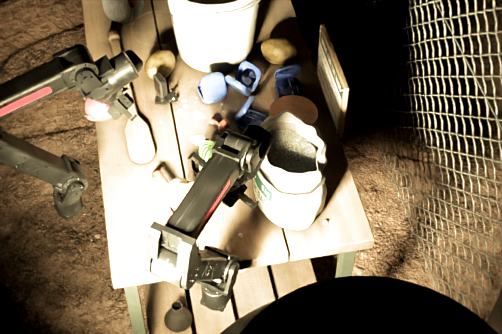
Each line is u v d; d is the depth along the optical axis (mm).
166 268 1518
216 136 2016
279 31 2427
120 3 2317
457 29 3489
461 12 3557
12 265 2754
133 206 2027
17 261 2764
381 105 3213
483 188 2959
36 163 1832
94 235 2830
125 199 2041
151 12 2479
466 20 3524
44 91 1699
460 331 989
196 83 2292
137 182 2074
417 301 1017
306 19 3527
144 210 2020
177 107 2235
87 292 2690
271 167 1858
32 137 3107
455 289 2454
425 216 2639
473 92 3258
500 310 1793
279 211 1931
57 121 3157
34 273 2735
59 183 1912
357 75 3316
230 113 2222
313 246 1955
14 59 3371
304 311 1006
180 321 2338
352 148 3076
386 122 3157
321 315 1000
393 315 999
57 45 3424
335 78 2067
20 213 2888
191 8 2131
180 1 2121
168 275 1520
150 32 2423
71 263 2759
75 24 3504
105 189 2060
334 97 2105
